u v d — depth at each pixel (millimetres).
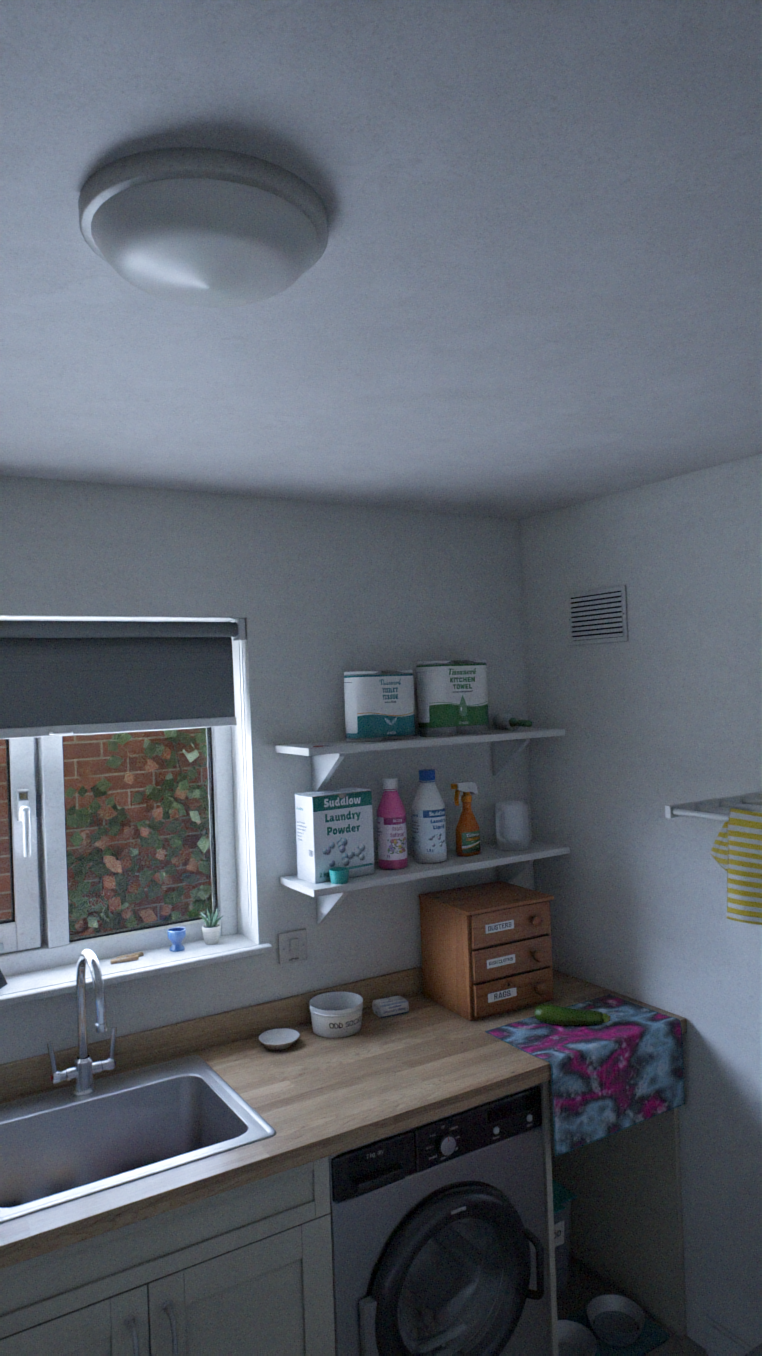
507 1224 2125
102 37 737
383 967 2686
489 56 776
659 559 2504
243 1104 2038
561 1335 2486
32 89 797
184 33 736
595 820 2745
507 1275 2149
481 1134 2142
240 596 2475
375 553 2705
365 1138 1929
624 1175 2653
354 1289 1958
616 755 2663
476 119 862
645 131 891
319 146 896
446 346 1441
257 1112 1998
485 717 2706
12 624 2173
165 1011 2338
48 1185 2036
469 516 2894
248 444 1973
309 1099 2059
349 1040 2393
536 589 2946
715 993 2383
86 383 1551
